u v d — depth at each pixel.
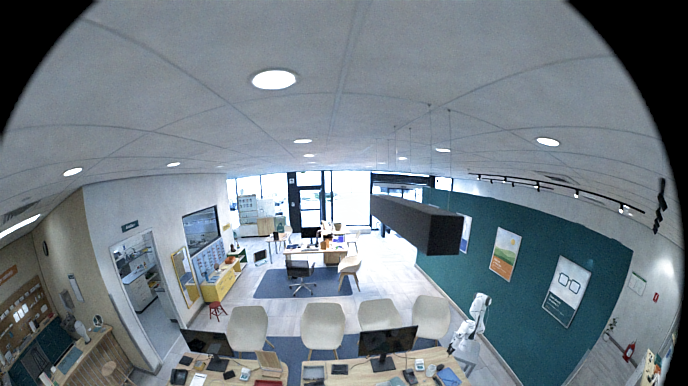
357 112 1.138
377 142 2.173
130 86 0.283
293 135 1.776
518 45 0.152
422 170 6.390
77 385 0.793
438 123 1.158
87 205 1.114
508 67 0.278
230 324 2.590
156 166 1.794
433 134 1.498
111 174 1.234
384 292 4.507
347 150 2.918
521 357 1.833
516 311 2.078
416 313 2.905
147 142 0.918
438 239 1.043
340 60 0.507
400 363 1.824
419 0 0.153
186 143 1.307
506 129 0.853
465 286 3.401
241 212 8.866
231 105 0.814
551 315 1.437
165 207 2.724
